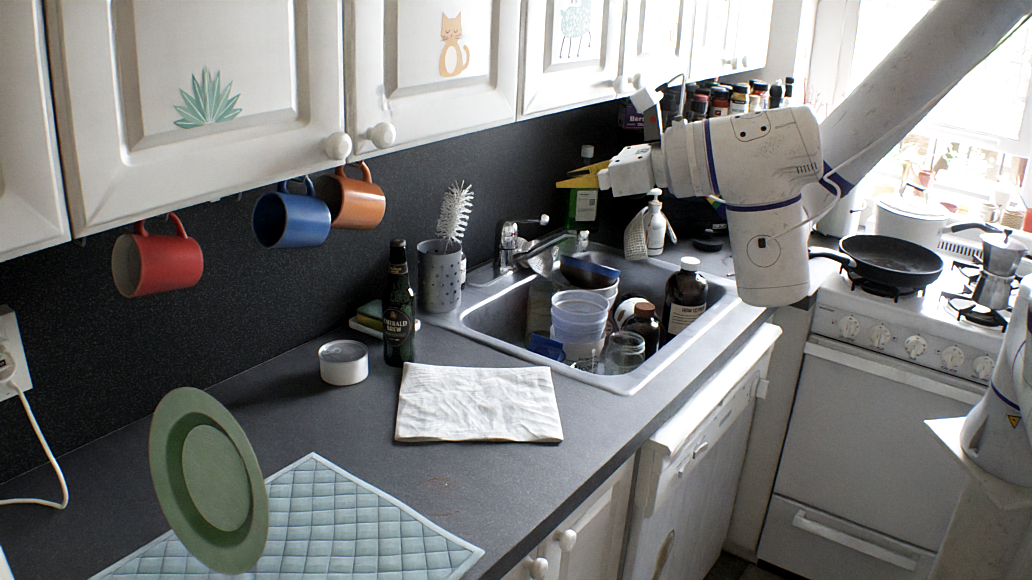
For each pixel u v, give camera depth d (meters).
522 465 1.149
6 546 0.908
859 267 1.736
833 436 1.876
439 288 1.591
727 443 1.741
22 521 0.956
